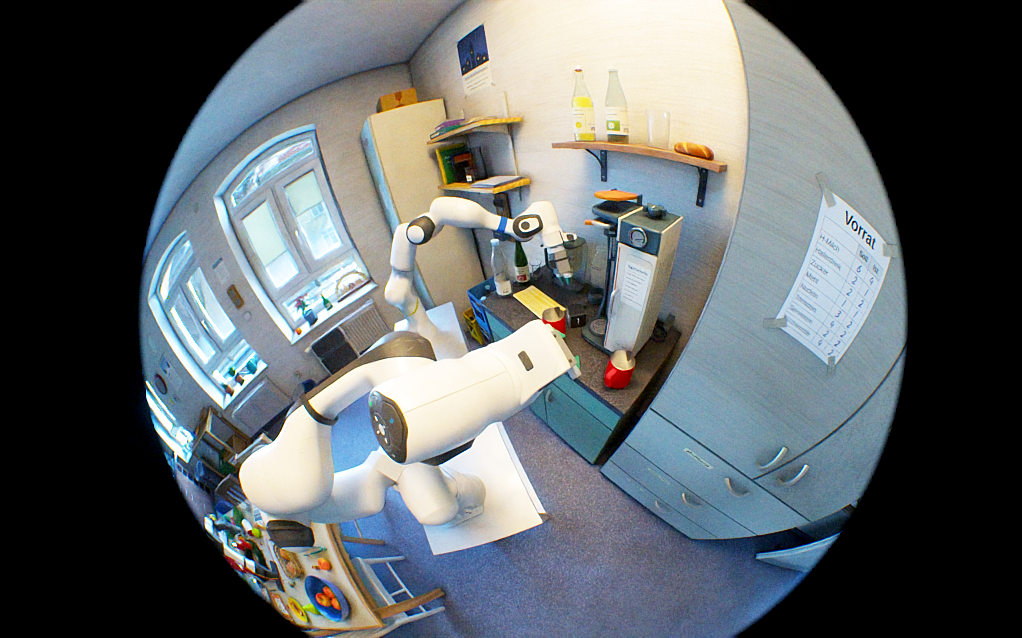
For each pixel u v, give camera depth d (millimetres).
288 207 1204
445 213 774
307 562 271
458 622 477
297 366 1660
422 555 859
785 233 149
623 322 666
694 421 426
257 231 1051
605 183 771
